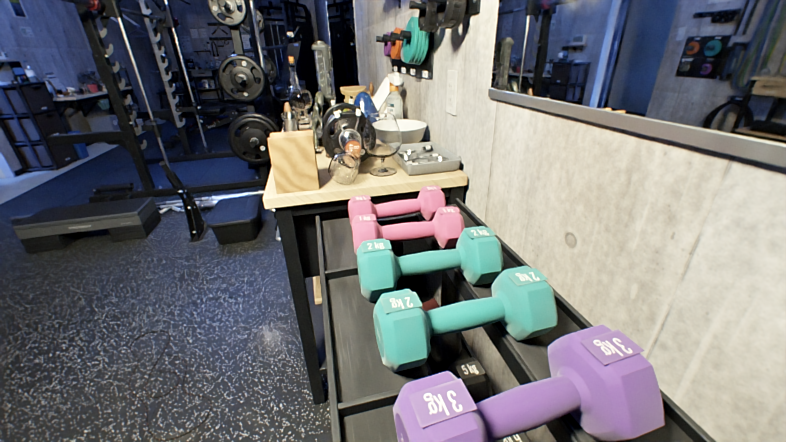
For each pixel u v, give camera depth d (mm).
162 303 1684
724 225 355
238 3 2479
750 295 340
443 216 560
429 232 570
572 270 587
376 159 1081
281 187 832
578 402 279
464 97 911
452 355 734
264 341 1445
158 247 2179
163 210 2603
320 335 1244
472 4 792
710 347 383
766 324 331
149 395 1228
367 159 1084
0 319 1608
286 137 801
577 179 549
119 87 2631
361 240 534
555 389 280
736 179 339
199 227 2286
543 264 666
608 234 502
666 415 315
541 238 661
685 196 389
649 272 445
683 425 302
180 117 3754
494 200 823
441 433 224
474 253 461
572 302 598
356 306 461
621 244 482
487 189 851
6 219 2621
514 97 672
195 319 1576
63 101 4068
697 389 404
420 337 333
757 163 322
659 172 415
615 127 460
